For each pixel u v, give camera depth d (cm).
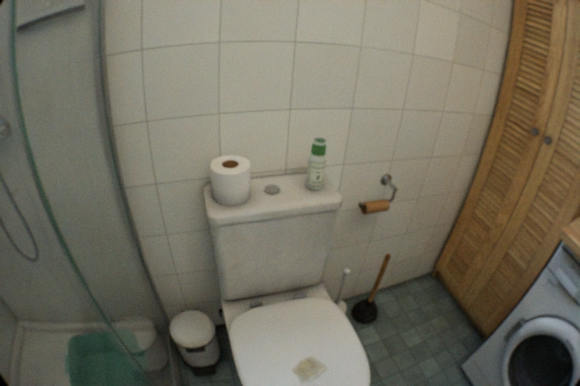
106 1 54.2
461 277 142.2
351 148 102.0
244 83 79.5
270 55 77.2
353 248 131.3
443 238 153.7
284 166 98.0
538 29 76.6
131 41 63.0
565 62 68.8
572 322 59.0
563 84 72.9
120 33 60.6
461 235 141.4
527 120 95.2
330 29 77.4
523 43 86.4
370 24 79.4
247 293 99.0
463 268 140.9
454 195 135.9
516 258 106.6
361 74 88.0
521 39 86.3
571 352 53.2
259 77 79.8
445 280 159.9
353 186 111.5
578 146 72.2
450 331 133.4
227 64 75.1
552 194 87.4
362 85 90.2
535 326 72.1
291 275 100.2
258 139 90.1
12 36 19.8
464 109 108.3
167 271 107.1
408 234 139.5
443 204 136.5
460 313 143.0
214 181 78.8
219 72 75.7
